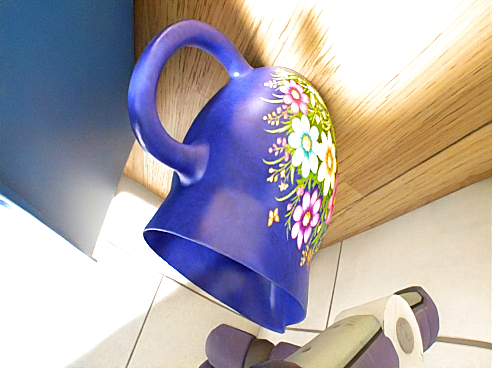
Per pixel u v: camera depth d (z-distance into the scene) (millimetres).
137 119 89
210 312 407
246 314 172
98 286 354
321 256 348
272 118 114
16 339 294
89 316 336
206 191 105
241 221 97
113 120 200
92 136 168
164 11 160
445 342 145
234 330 85
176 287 400
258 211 102
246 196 103
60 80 110
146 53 91
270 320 173
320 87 165
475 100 127
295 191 109
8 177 96
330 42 139
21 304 307
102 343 331
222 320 410
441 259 172
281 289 160
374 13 117
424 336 56
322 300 300
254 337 84
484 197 159
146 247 402
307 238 115
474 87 122
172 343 369
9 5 75
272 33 148
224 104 123
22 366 288
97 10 120
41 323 309
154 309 376
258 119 113
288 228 106
